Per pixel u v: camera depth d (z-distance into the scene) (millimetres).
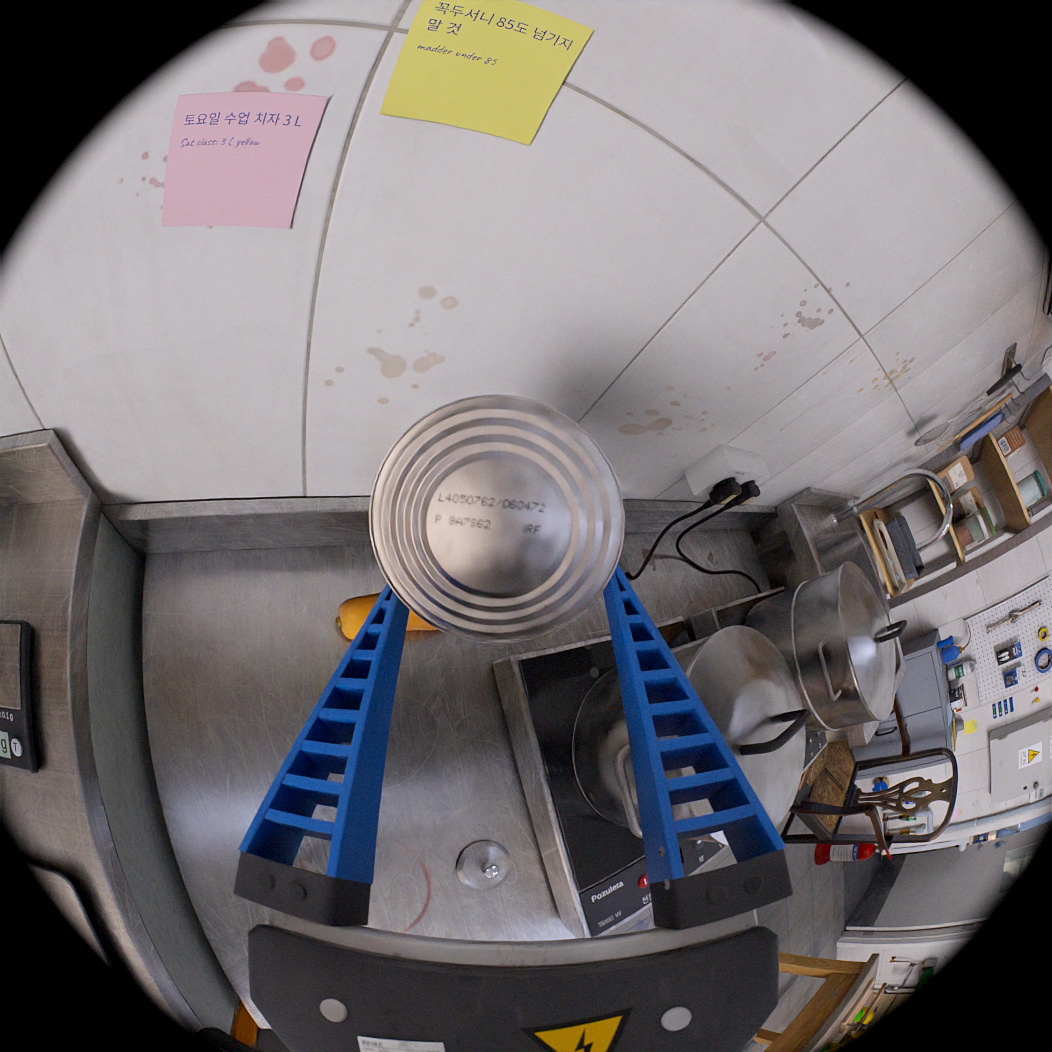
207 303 160
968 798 893
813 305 268
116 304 123
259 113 78
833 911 1339
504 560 119
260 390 238
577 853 358
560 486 113
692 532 790
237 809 282
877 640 442
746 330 296
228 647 352
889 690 435
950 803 680
